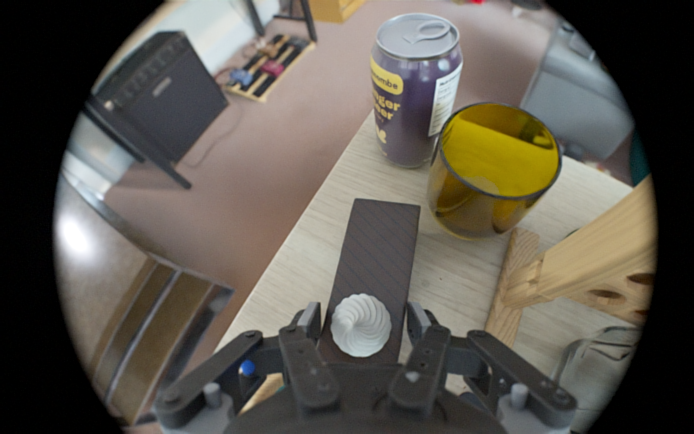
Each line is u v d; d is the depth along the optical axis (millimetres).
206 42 1477
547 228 216
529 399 78
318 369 82
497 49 1372
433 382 76
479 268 212
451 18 1535
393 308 169
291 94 1415
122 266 620
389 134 215
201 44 1456
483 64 1333
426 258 220
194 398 78
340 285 179
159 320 849
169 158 1263
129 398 756
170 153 1256
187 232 1162
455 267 214
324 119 1308
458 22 1510
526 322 191
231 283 1042
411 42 158
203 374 90
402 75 161
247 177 1232
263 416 73
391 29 168
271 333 213
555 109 990
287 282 228
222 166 1280
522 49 1357
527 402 79
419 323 135
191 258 1109
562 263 124
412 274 217
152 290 895
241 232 1124
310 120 1318
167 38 1005
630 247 76
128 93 951
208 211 1189
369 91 1345
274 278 231
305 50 1510
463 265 214
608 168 1018
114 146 1281
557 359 178
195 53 1122
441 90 169
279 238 1089
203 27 1407
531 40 1384
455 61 159
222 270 1068
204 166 1298
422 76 159
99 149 1209
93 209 716
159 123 1137
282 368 122
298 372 86
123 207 1283
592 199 220
